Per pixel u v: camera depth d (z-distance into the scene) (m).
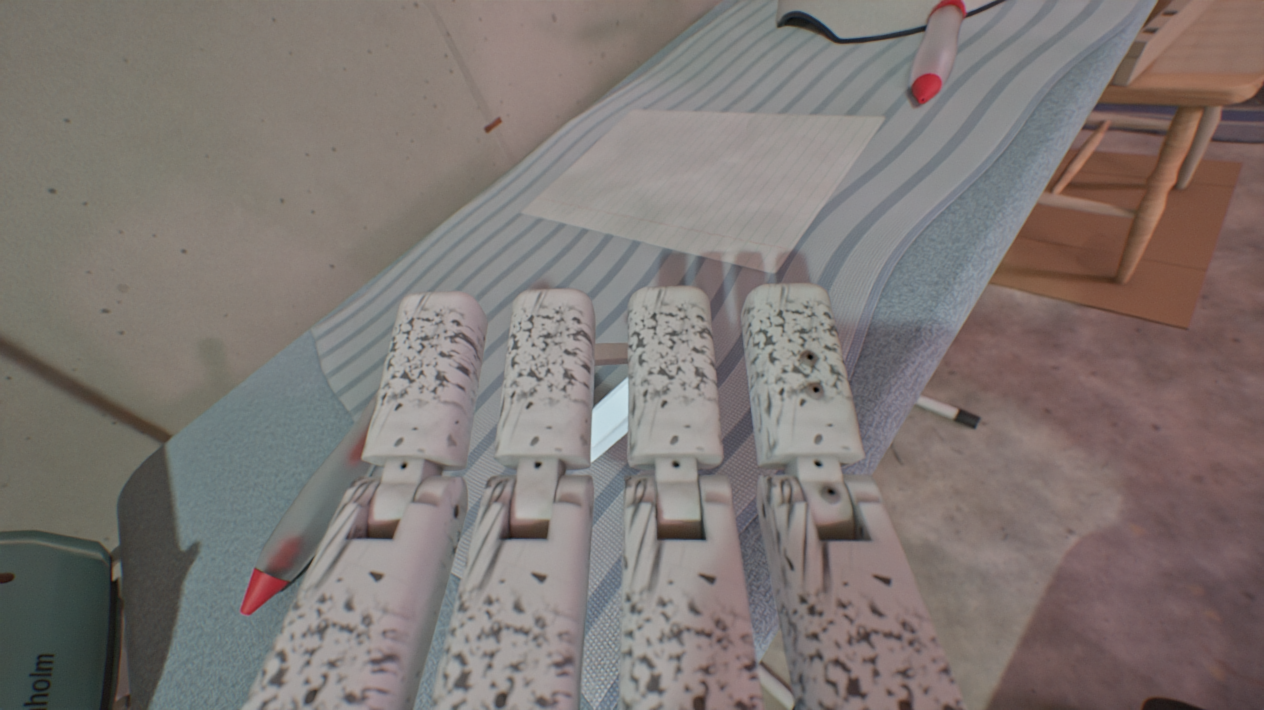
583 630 0.060
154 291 0.347
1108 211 1.046
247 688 0.190
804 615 0.053
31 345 0.314
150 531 0.268
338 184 0.404
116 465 0.368
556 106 0.523
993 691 0.756
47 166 0.292
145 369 0.359
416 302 0.080
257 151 0.359
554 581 0.056
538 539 0.065
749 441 0.189
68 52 0.282
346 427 0.272
